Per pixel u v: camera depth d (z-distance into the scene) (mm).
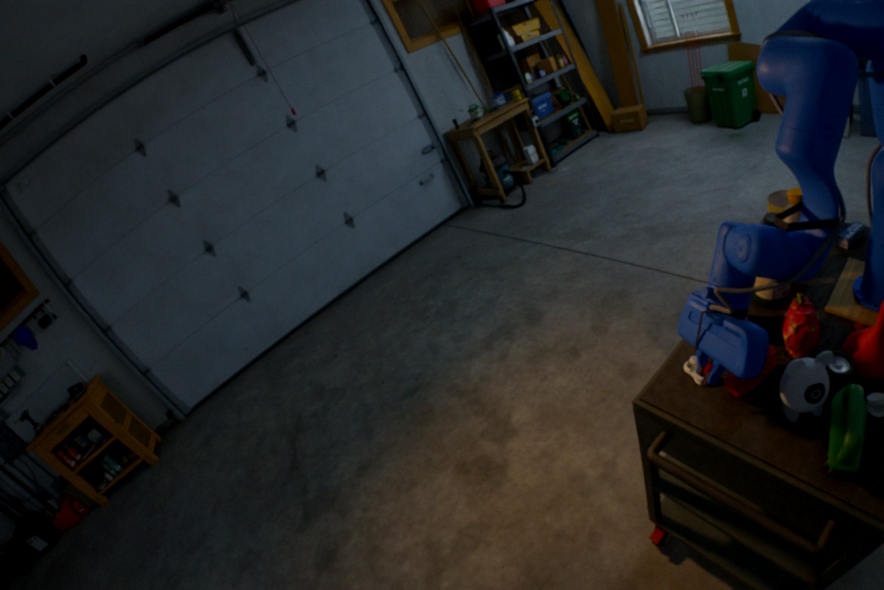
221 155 2932
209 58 2642
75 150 2279
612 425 1497
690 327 616
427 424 1979
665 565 973
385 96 3513
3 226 2101
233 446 2553
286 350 3437
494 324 2417
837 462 375
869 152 1876
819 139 327
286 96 3067
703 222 2246
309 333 3504
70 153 2262
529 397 1830
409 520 1544
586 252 2591
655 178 2992
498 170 3932
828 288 622
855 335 488
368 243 3835
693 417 597
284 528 1757
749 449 499
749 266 436
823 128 319
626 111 4037
